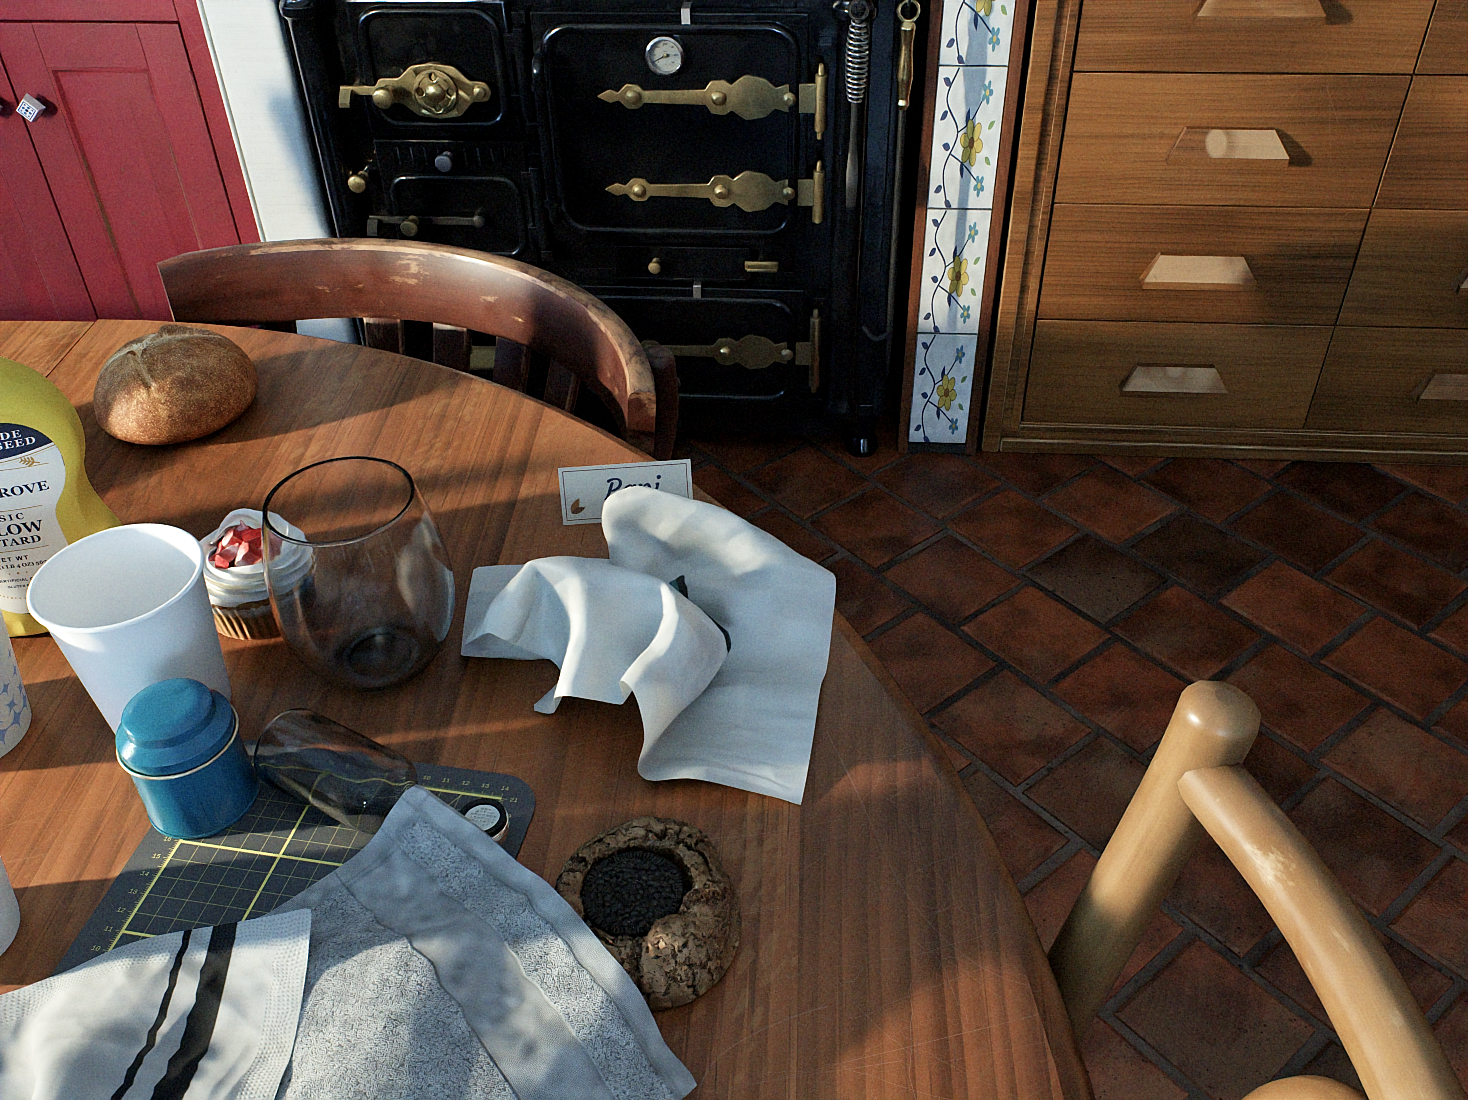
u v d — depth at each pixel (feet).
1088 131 5.997
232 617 2.286
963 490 6.852
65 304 6.903
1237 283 6.294
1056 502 6.756
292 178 6.307
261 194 6.374
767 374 6.687
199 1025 1.657
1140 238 6.306
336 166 6.118
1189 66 5.776
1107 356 6.728
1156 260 6.326
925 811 2.007
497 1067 1.592
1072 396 6.897
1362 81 5.757
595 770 2.084
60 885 1.928
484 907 1.818
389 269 3.458
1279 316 6.507
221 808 1.971
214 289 3.427
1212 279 6.301
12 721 2.125
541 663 2.280
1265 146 5.894
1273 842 1.543
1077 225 6.290
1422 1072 1.303
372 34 5.751
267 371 3.075
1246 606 6.099
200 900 1.893
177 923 1.863
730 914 1.840
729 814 2.009
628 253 6.353
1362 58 5.695
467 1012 1.652
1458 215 6.105
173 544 2.122
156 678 2.026
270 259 3.432
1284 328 6.546
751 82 5.726
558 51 5.725
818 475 6.990
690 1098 1.652
